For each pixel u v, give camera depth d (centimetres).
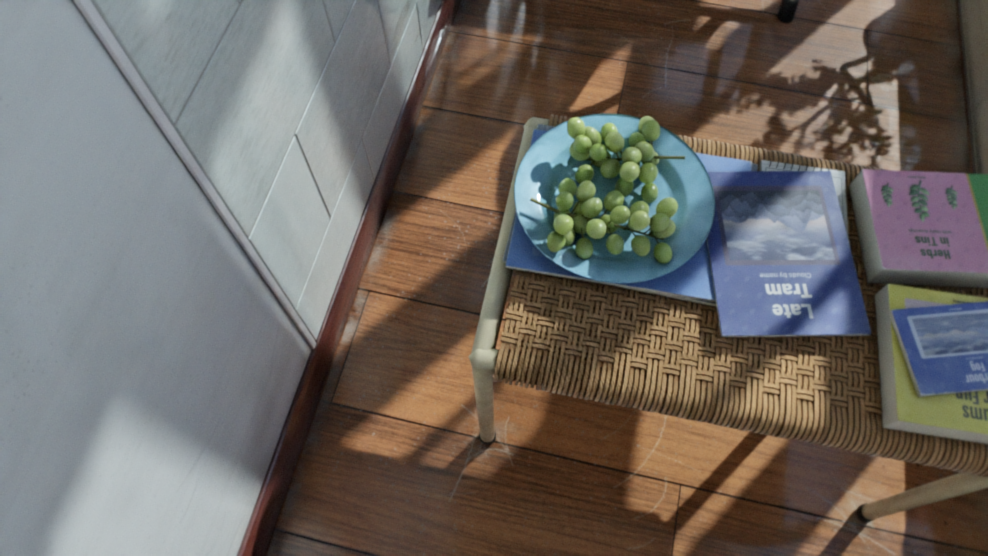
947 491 81.6
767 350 74.0
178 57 58.9
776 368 73.2
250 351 85.8
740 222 78.8
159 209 61.4
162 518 72.6
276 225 85.0
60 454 54.8
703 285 76.0
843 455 106.6
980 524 101.8
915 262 74.2
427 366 113.8
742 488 104.7
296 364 102.0
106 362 58.3
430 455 107.6
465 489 105.3
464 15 147.3
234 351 81.5
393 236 124.4
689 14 146.7
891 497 93.8
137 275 60.2
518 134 133.7
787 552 100.7
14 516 51.0
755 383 72.4
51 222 49.0
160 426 68.8
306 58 83.5
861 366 73.2
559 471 106.3
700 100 136.7
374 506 104.4
